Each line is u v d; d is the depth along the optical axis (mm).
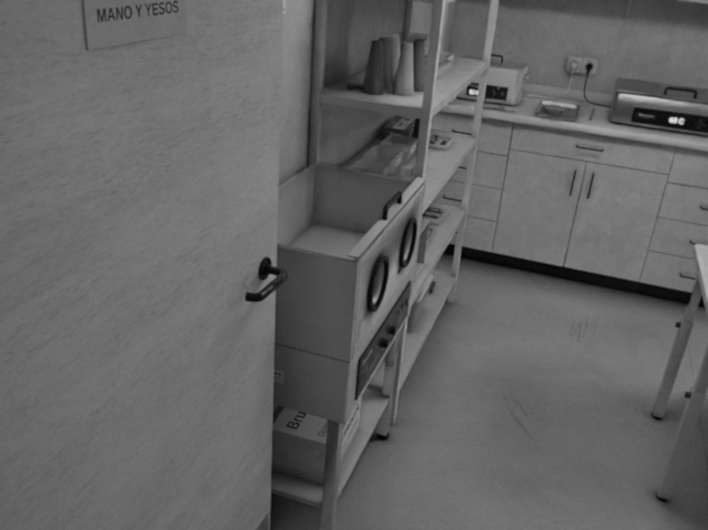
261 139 1388
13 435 919
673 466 2365
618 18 3841
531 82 4123
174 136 1110
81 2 864
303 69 2182
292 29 2046
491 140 3746
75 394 1020
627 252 3739
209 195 1250
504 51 4105
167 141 1095
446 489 2408
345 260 1668
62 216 915
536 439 2684
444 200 3968
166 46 1040
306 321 1772
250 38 1263
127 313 1096
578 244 3810
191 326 1292
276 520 2229
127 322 1102
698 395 2237
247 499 1740
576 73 4022
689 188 3510
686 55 3802
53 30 832
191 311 1280
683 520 2357
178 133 1118
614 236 3728
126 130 997
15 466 936
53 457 1005
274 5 1319
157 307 1172
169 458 1324
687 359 3291
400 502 2338
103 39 910
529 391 2966
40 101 837
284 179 2219
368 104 2225
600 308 3690
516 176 3777
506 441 2661
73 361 1000
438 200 3980
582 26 3916
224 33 1179
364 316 1821
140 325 1137
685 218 3573
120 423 1145
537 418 2802
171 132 1100
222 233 1324
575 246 3820
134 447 1201
